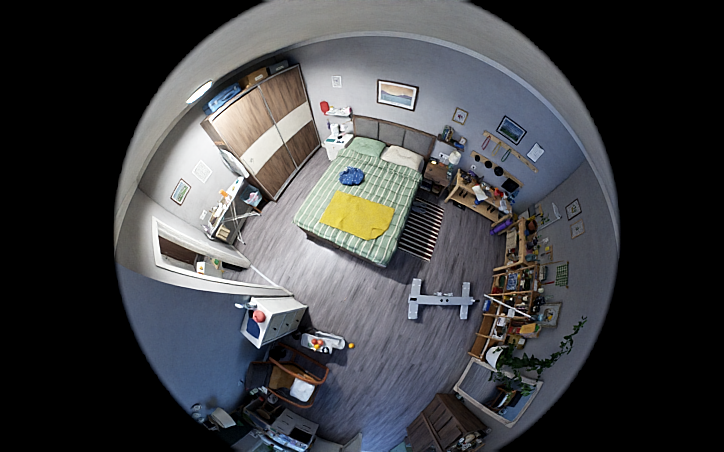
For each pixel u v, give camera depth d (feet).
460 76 3.206
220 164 5.514
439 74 3.600
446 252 8.066
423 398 5.027
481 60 1.951
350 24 1.156
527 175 5.015
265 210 9.238
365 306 7.219
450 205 9.104
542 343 2.249
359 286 7.572
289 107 6.267
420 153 8.065
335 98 6.684
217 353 2.462
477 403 2.884
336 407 4.922
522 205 6.746
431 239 8.332
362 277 7.728
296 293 7.432
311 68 4.835
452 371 5.581
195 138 3.185
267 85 4.089
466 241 8.253
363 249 6.215
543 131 2.518
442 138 6.268
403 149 7.828
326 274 7.795
